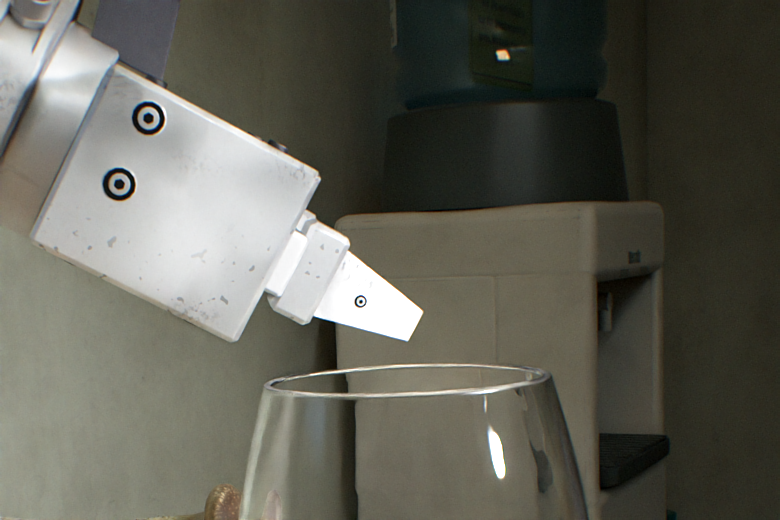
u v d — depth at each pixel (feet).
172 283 1.203
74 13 1.299
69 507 4.450
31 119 1.239
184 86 4.944
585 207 5.006
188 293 1.206
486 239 5.179
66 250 1.187
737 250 10.001
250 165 1.185
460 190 5.225
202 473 5.124
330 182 5.925
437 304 5.312
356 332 5.493
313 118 5.777
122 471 4.692
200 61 5.029
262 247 1.203
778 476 10.108
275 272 1.215
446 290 5.286
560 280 5.070
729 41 9.814
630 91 9.766
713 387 10.229
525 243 5.110
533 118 5.169
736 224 9.978
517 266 5.138
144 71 1.300
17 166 1.253
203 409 5.116
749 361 10.080
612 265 5.196
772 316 9.957
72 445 4.454
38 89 1.238
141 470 4.788
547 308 5.109
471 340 5.269
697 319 10.208
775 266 9.896
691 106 10.000
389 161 5.522
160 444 4.882
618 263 5.263
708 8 9.846
